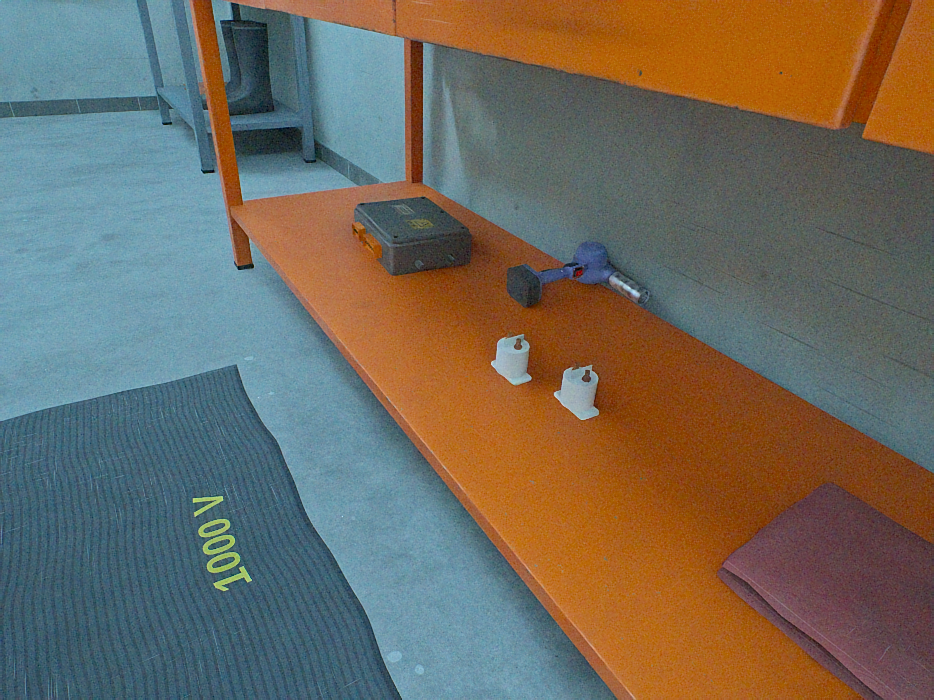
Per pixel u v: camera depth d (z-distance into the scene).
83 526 0.970
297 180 2.649
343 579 0.908
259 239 1.527
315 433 1.198
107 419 1.200
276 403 1.275
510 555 0.733
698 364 1.110
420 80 1.855
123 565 0.911
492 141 1.697
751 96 0.327
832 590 0.652
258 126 2.703
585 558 0.720
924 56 0.261
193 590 0.880
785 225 1.029
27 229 2.028
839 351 1.003
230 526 0.984
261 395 1.297
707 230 1.165
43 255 1.857
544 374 1.057
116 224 2.105
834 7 0.283
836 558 0.689
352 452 1.155
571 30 0.428
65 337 1.459
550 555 0.722
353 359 1.080
